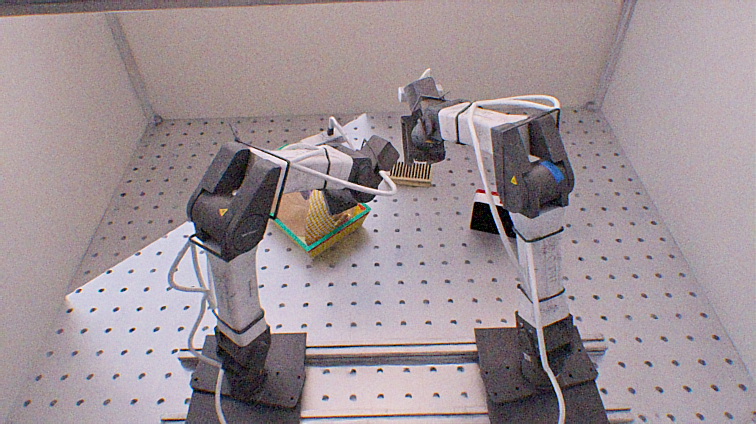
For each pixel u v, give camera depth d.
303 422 0.874
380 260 1.155
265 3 0.340
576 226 1.207
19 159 0.981
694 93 1.077
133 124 1.458
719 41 0.992
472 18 1.349
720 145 1.000
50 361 1.004
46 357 1.010
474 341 0.971
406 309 1.062
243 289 0.749
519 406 0.875
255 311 0.797
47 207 1.062
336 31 1.372
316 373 0.969
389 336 1.019
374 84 1.488
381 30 1.371
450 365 0.971
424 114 0.942
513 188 0.716
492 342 0.962
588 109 1.532
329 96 1.516
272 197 0.674
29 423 0.917
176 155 1.449
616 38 1.372
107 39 1.324
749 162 0.923
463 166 1.371
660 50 1.199
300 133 1.497
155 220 1.267
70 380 0.974
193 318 1.064
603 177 1.323
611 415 0.864
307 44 1.398
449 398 0.926
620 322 1.023
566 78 1.478
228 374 0.861
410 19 1.350
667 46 1.170
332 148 0.834
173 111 1.548
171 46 1.398
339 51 1.414
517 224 0.768
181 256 0.710
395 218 1.245
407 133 1.087
